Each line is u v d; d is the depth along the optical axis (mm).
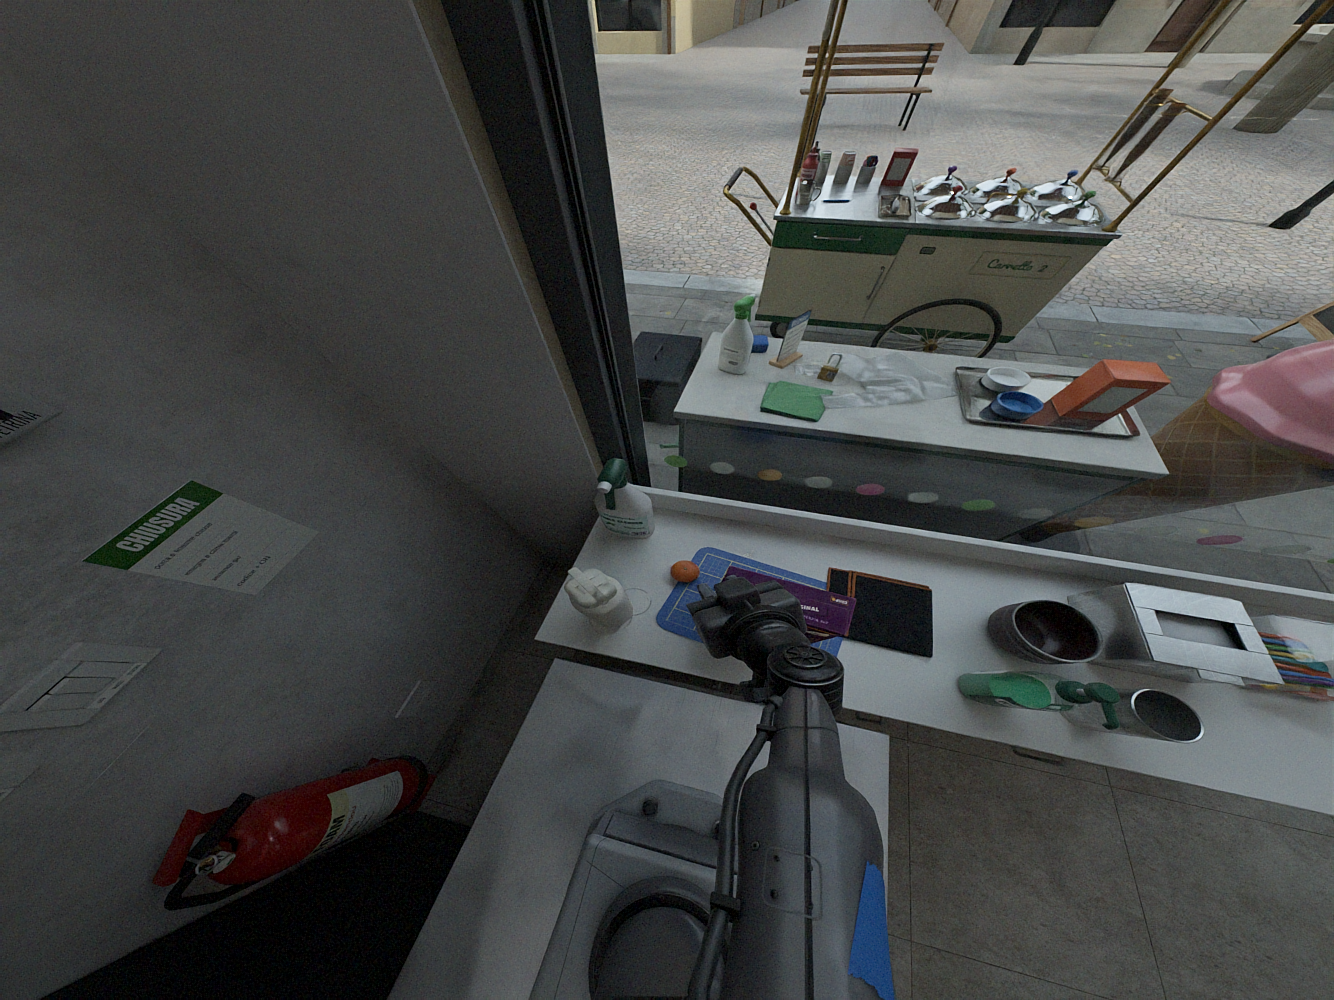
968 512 1178
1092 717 535
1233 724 568
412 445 809
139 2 263
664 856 402
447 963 468
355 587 777
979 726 573
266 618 632
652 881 378
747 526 784
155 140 347
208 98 307
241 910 697
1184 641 543
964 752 1282
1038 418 970
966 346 2619
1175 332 2662
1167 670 560
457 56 275
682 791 532
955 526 1272
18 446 371
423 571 949
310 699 753
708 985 120
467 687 1315
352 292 467
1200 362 2464
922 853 1140
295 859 623
